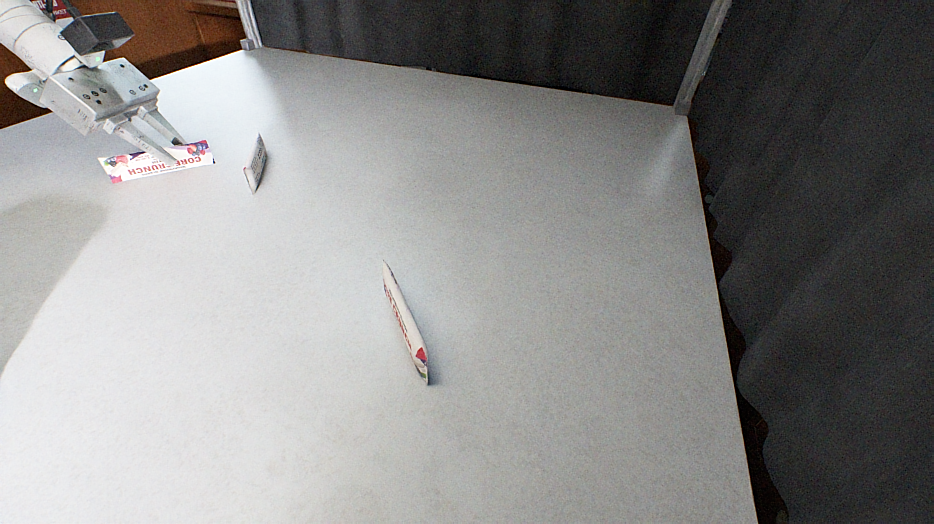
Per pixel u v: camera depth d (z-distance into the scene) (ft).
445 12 3.430
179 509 1.007
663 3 2.924
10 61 4.417
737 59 2.293
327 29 3.910
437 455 1.126
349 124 2.793
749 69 2.196
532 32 3.347
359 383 1.287
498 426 1.195
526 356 1.385
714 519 1.028
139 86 2.112
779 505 2.001
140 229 1.845
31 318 1.442
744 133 2.015
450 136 2.697
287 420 1.188
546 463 1.119
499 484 1.074
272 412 1.205
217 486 1.049
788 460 1.051
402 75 3.634
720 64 2.764
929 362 0.738
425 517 1.011
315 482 1.064
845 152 1.104
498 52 3.502
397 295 1.392
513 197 2.149
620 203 2.138
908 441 0.771
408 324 1.298
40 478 1.050
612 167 2.439
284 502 1.026
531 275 1.694
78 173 2.195
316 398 1.244
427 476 1.084
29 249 1.718
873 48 1.093
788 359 1.131
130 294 1.543
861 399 0.866
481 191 2.185
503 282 1.657
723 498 1.065
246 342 1.393
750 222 1.723
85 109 1.865
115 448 1.113
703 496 1.068
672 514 1.033
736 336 3.025
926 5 0.935
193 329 1.428
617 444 1.165
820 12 1.471
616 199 2.166
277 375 1.300
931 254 0.812
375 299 1.563
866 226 0.963
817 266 1.144
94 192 2.061
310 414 1.204
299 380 1.289
